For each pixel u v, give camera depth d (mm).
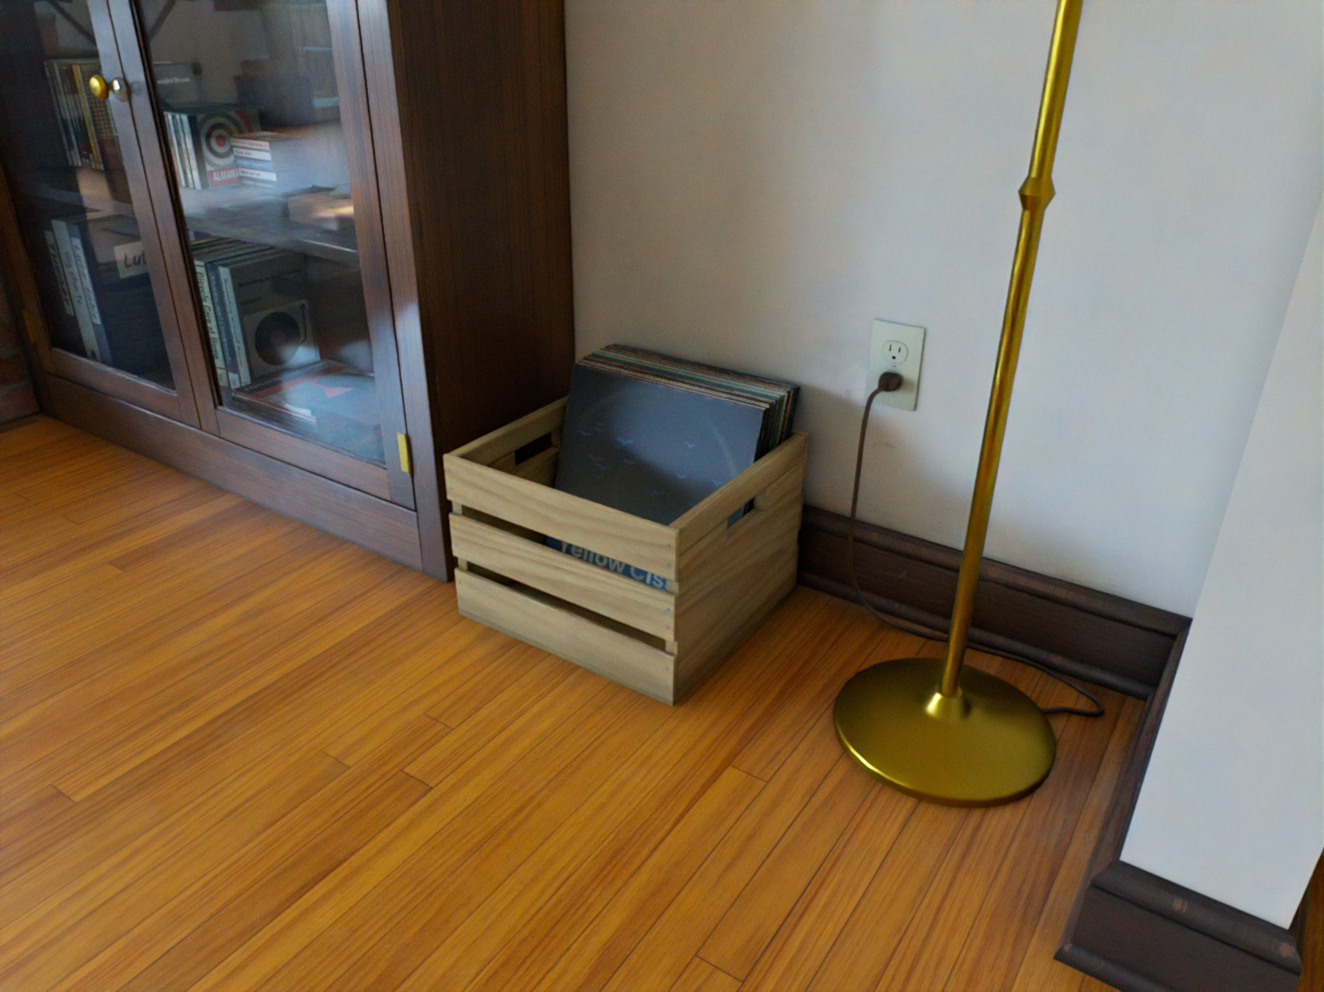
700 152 1351
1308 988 903
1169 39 1008
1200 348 1099
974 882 1006
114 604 1438
